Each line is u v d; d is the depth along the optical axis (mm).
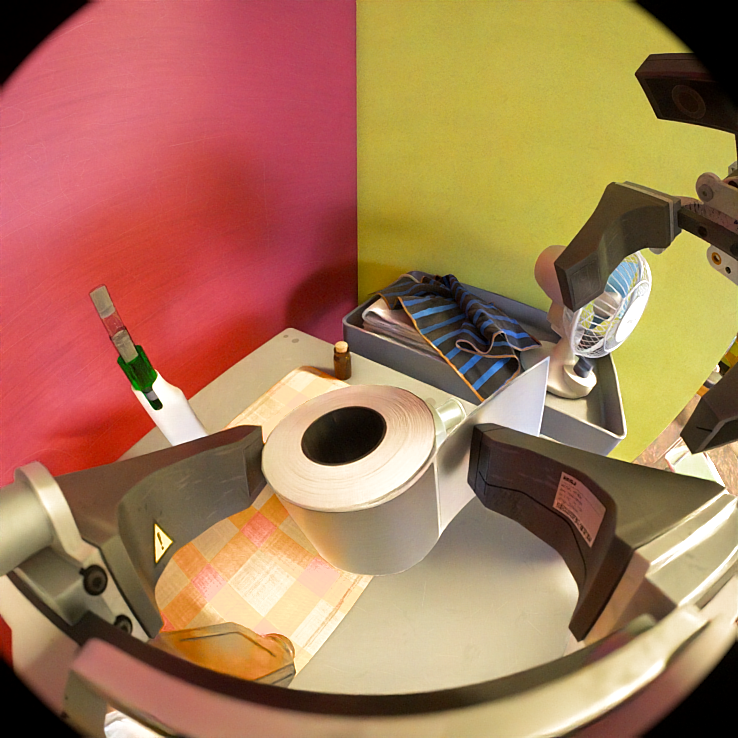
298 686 115
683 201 59
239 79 250
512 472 74
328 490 78
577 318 295
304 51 288
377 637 148
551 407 318
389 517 75
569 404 384
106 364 295
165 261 324
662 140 179
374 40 327
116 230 241
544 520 60
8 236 115
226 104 265
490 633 141
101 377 292
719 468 863
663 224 69
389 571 94
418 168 505
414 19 259
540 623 138
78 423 270
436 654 134
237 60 224
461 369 374
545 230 437
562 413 311
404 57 337
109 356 296
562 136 303
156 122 204
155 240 296
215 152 302
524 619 144
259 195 409
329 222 592
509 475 75
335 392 128
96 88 110
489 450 82
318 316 708
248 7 159
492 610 156
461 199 501
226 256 414
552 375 405
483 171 437
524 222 454
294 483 83
